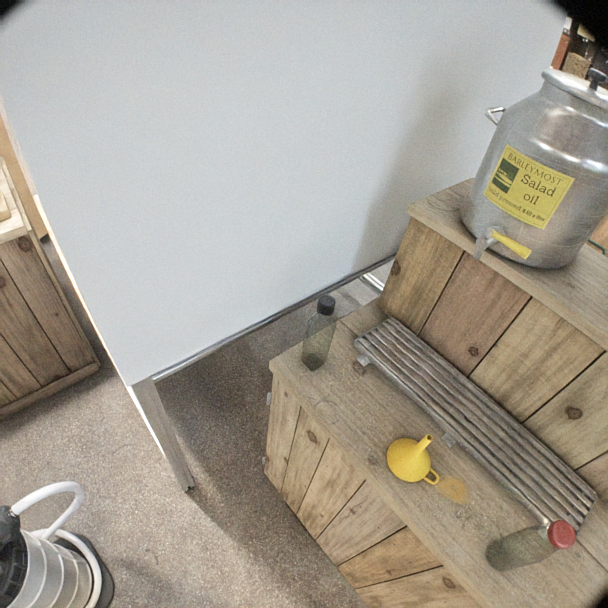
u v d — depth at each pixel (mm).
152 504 1438
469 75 803
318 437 853
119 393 1755
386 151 808
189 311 752
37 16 303
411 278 868
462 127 937
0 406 1562
